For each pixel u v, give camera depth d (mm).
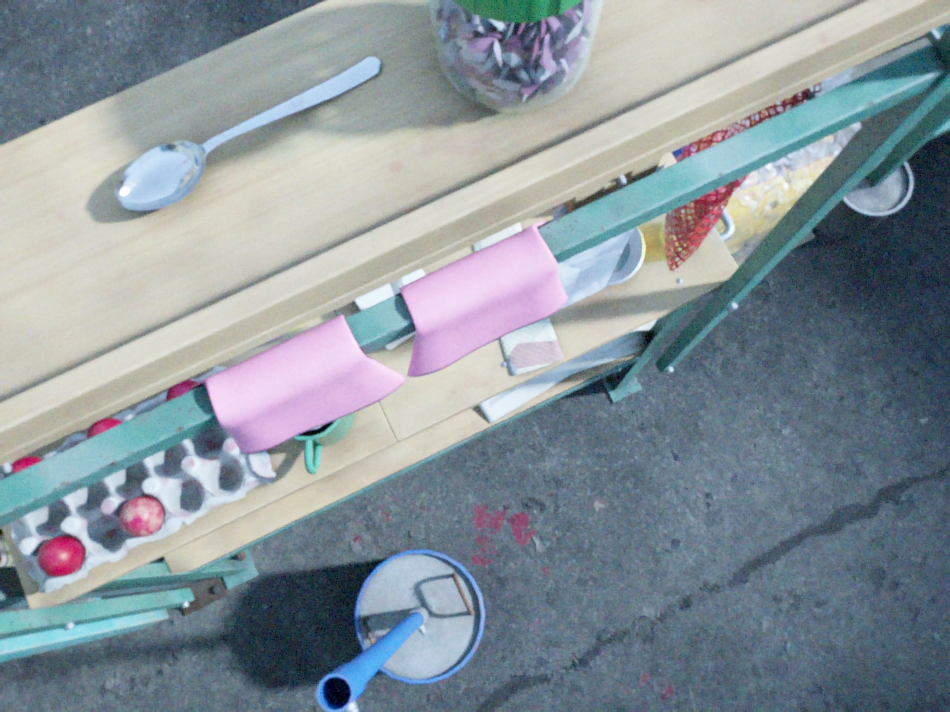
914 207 1819
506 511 1721
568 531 1709
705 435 1737
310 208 414
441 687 1658
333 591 1701
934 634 1645
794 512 1700
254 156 420
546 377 1419
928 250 1799
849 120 539
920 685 1627
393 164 417
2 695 1684
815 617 1659
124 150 424
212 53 433
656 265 1045
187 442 992
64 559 938
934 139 1848
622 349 1428
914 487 1702
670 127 394
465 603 1491
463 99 423
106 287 409
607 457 1736
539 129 418
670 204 530
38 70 1960
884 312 1776
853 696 1628
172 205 417
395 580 1549
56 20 1985
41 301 409
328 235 411
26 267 413
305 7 1968
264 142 422
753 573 1680
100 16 1983
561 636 1669
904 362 1753
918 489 1701
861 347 1762
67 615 999
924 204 1820
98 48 1966
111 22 1979
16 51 1972
